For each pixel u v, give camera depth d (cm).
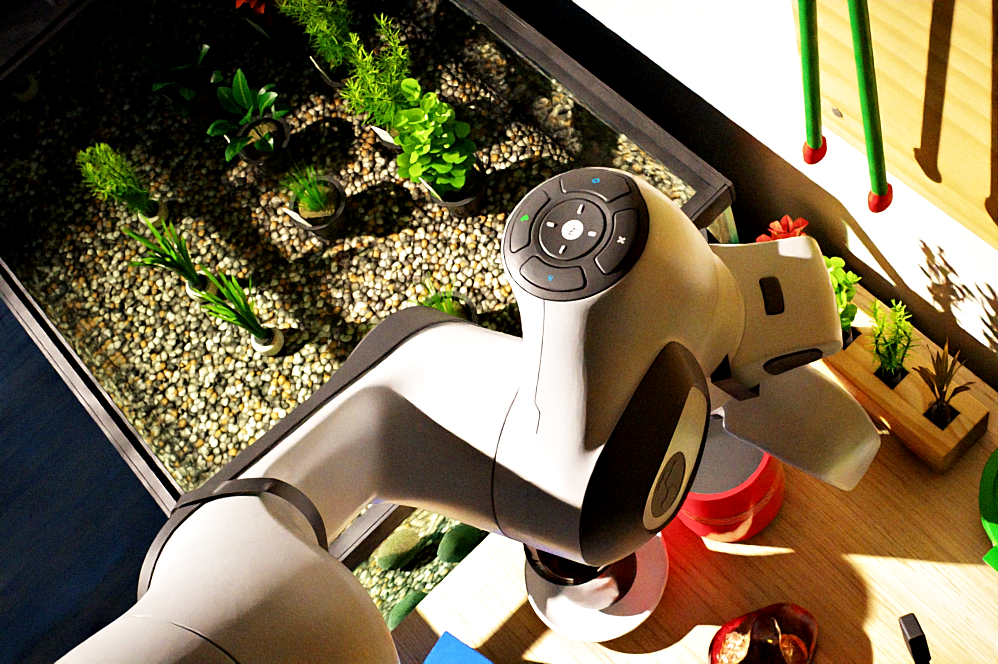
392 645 47.9
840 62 75.6
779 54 85.3
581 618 91.7
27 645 206.3
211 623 43.5
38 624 207.3
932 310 96.6
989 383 98.2
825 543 90.3
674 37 97.3
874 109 65.9
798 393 75.1
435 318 68.3
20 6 119.7
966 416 87.7
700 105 103.3
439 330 67.3
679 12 93.1
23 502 217.3
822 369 93.8
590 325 59.7
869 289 103.6
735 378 70.9
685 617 90.7
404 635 95.4
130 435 98.4
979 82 65.5
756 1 82.3
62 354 102.5
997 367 94.8
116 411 99.6
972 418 87.5
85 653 42.7
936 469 89.8
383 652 46.5
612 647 91.2
